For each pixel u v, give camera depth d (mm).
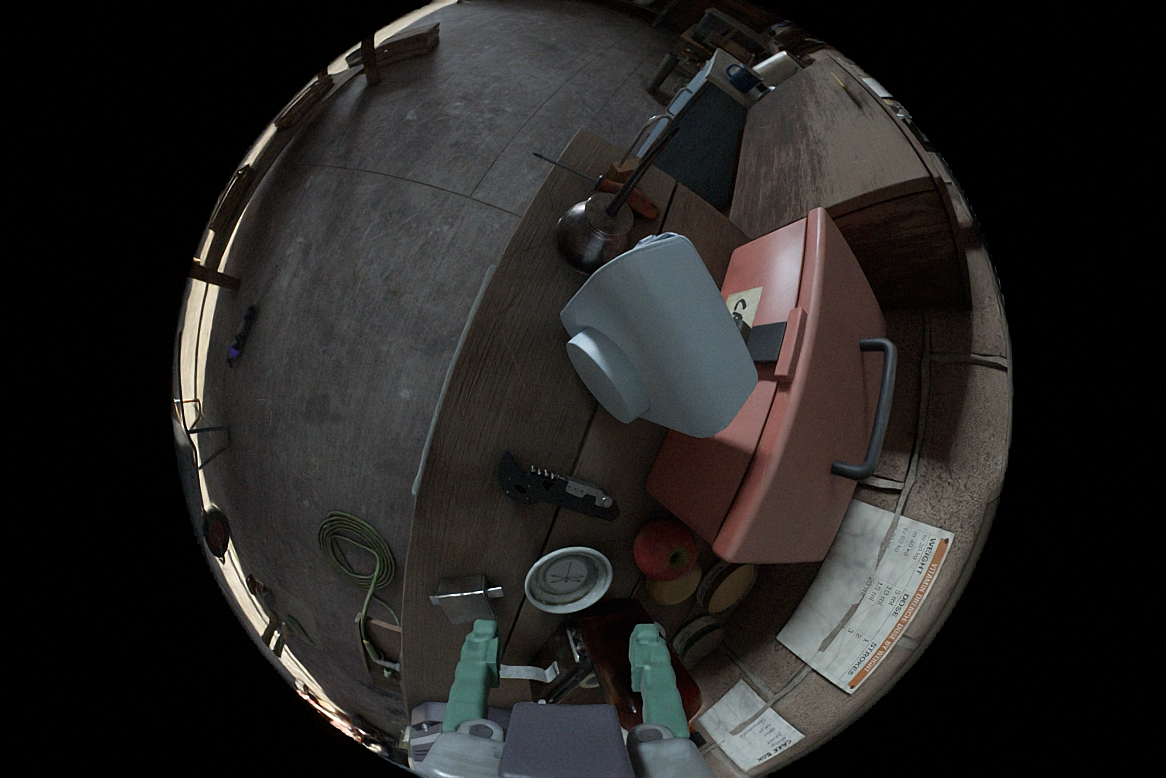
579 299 165
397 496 945
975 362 112
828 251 163
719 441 205
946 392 169
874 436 151
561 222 211
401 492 951
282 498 728
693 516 194
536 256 226
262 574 591
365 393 882
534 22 777
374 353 883
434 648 215
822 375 162
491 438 228
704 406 135
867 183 147
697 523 187
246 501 611
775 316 196
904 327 253
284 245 644
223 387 545
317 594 767
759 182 348
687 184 860
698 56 1123
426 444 429
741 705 224
